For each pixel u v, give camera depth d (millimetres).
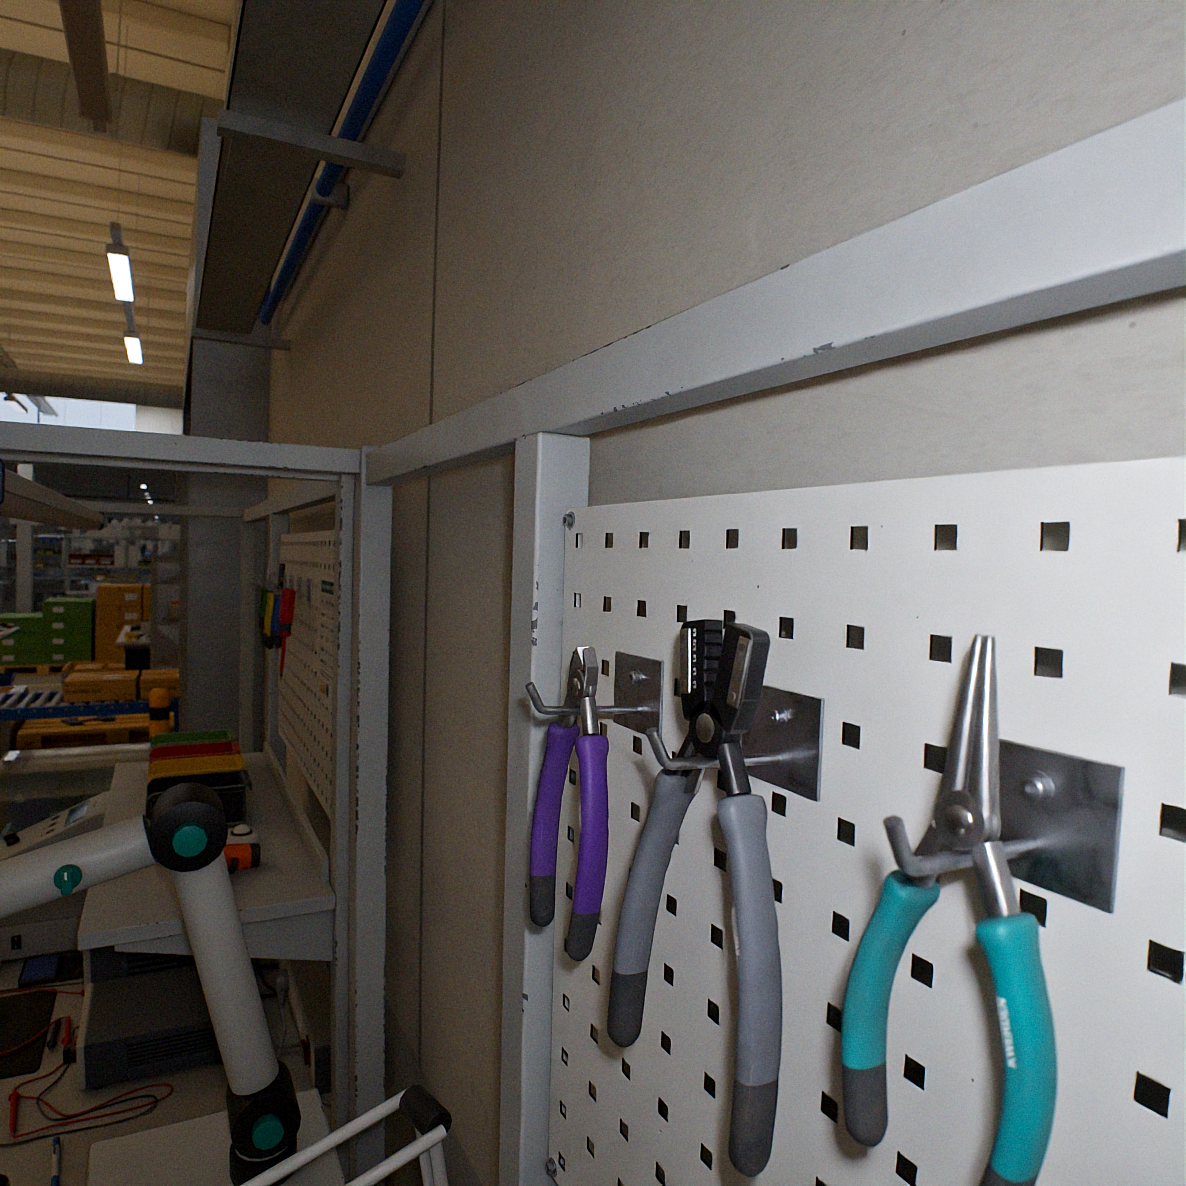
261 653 2692
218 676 2629
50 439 812
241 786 1335
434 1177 634
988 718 209
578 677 410
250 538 2516
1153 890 203
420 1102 636
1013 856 224
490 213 835
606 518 466
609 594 462
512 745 540
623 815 446
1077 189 209
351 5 822
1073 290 219
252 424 2646
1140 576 208
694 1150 381
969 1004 251
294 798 1403
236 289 1771
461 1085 894
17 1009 1502
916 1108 267
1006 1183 187
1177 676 260
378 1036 1002
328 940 1111
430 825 1000
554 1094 520
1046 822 228
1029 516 236
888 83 369
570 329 665
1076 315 291
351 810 1002
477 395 862
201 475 2577
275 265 1616
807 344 301
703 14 501
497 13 827
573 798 500
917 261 256
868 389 381
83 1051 1276
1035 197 220
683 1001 392
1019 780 236
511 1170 537
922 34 351
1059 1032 224
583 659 408
